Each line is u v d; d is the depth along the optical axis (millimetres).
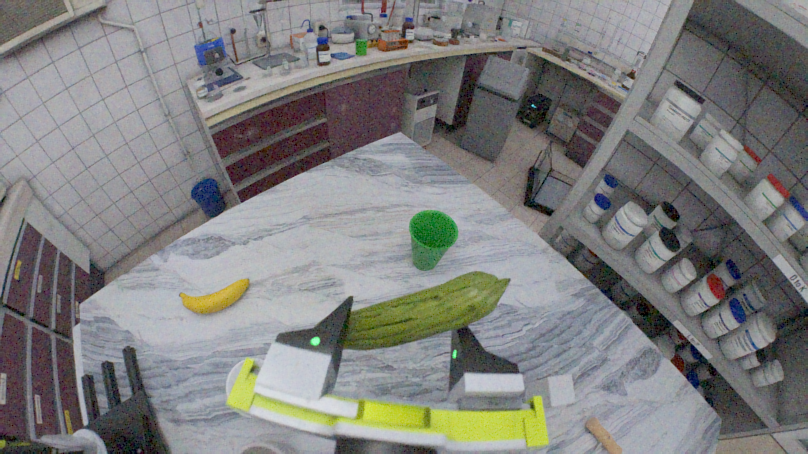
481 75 1787
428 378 381
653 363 383
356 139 1605
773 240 215
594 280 926
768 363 277
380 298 464
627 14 1574
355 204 599
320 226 552
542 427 115
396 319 172
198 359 346
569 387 289
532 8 2271
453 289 162
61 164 700
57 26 359
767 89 256
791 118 224
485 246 555
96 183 928
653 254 516
